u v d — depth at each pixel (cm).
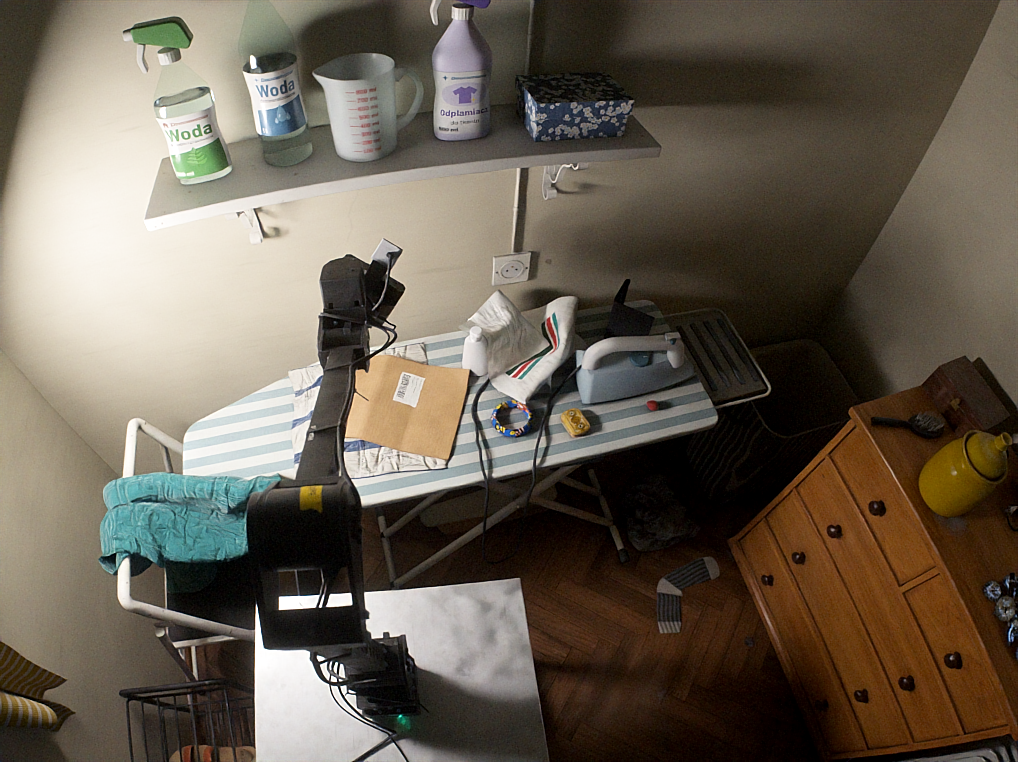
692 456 207.3
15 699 63.6
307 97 81.4
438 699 84.8
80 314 99.5
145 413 129.1
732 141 110.2
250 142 83.1
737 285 152.7
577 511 173.5
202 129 69.8
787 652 159.8
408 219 107.2
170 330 111.1
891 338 154.2
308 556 42.8
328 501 43.8
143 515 97.4
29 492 100.2
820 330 186.0
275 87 68.2
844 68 98.9
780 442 157.9
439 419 115.2
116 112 71.9
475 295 129.5
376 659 62.9
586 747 152.2
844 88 103.3
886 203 138.9
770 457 165.1
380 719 82.2
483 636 91.4
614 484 206.0
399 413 114.8
